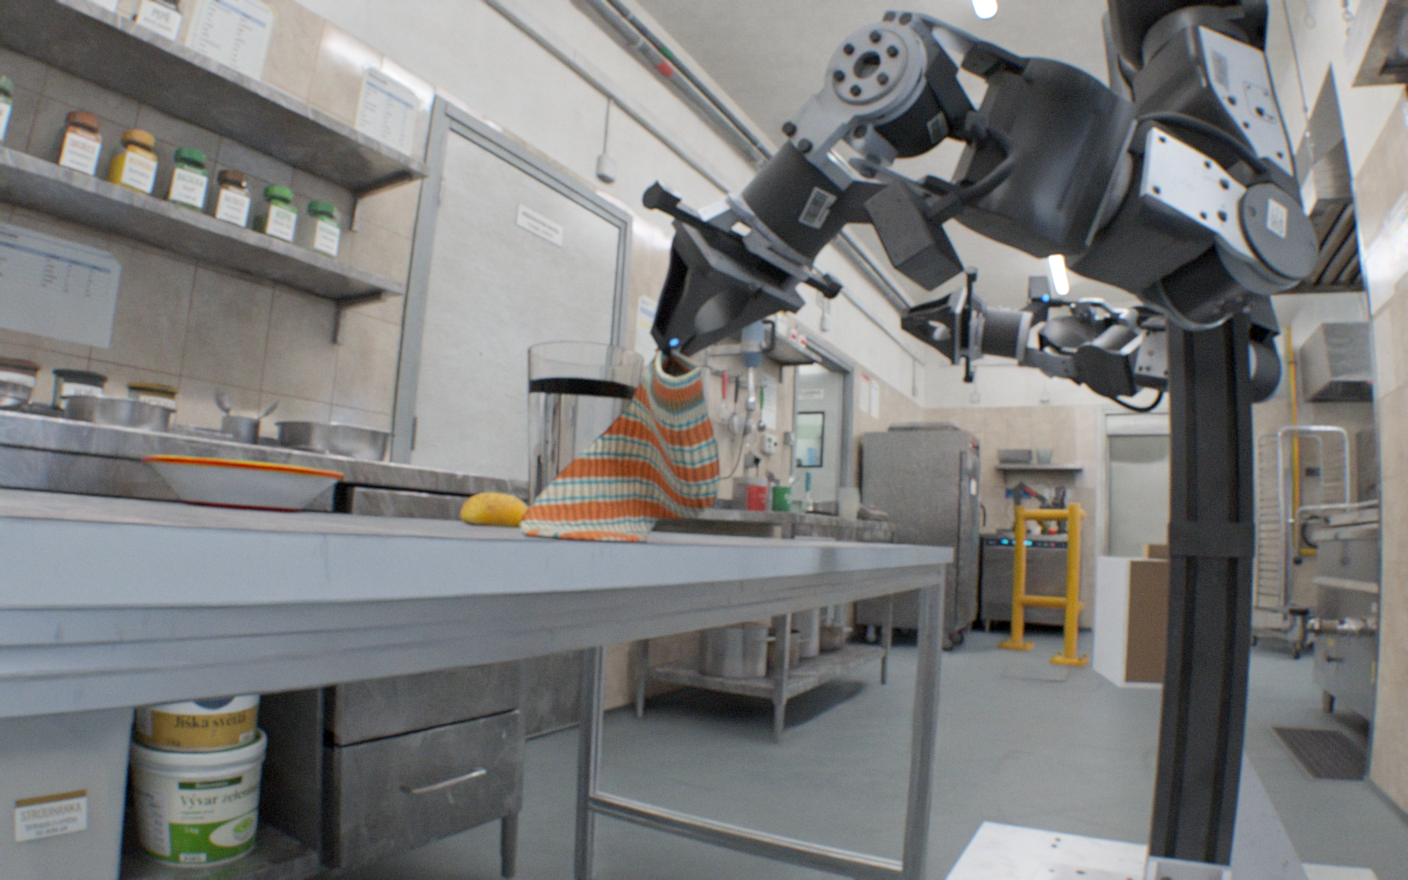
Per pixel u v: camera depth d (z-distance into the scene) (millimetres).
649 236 3361
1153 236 364
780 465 4589
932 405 7725
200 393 1677
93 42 1260
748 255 428
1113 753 2691
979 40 372
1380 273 2096
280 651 276
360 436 1681
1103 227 394
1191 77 400
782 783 2357
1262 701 3523
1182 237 361
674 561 496
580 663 2943
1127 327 760
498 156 2544
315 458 1177
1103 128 365
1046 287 878
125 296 1512
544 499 477
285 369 1877
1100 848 717
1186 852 500
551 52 2766
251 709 1158
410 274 2219
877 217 369
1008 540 6485
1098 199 373
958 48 390
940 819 2047
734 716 3243
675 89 3556
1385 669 2033
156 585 220
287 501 778
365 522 564
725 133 3909
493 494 835
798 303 463
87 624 208
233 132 1672
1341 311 5890
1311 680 4047
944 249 361
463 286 2424
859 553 835
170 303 1605
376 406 2132
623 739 2786
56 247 1373
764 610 642
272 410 1687
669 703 3432
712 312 475
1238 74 396
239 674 253
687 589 531
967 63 393
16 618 189
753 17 3330
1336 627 2808
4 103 1126
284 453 1128
